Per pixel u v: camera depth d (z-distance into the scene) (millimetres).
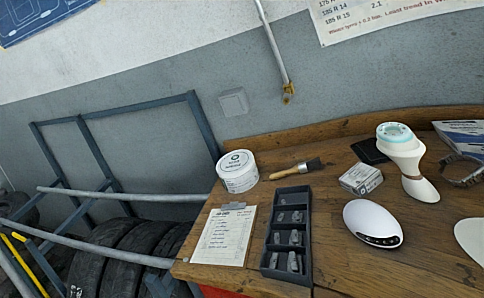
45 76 1648
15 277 809
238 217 770
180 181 1309
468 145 584
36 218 1756
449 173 580
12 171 2285
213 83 1089
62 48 1505
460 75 632
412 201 559
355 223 528
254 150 1028
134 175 1474
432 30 637
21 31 1639
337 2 760
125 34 1262
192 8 1060
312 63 853
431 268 470
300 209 669
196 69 1115
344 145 787
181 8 1085
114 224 1286
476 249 472
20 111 1911
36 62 1659
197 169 1235
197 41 1083
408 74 688
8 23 1696
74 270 1124
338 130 822
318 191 695
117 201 1622
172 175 1327
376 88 744
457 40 618
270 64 942
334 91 826
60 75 1573
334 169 729
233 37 999
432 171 594
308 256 539
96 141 1563
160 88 1235
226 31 1008
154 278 701
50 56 1575
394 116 715
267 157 964
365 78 758
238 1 956
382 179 621
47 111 1735
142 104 1279
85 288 1036
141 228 1186
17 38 1681
